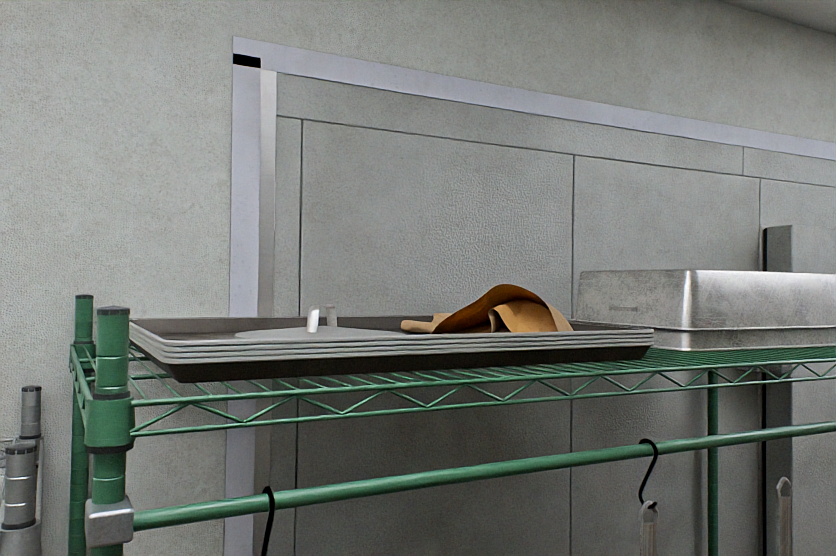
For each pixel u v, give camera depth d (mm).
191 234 1190
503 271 1499
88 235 1115
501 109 1500
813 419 1860
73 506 1071
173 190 1177
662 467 1724
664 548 1725
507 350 843
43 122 1087
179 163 1181
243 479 1229
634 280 1234
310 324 932
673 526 1740
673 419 1743
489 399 1481
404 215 1385
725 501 1831
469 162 1459
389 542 1367
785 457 1832
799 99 1983
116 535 561
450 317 1019
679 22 1756
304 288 1285
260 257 1245
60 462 1096
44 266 1086
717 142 1822
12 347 1066
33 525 677
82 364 1067
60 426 1096
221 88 1215
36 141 1082
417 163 1400
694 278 1136
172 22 1178
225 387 1216
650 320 1189
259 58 1245
